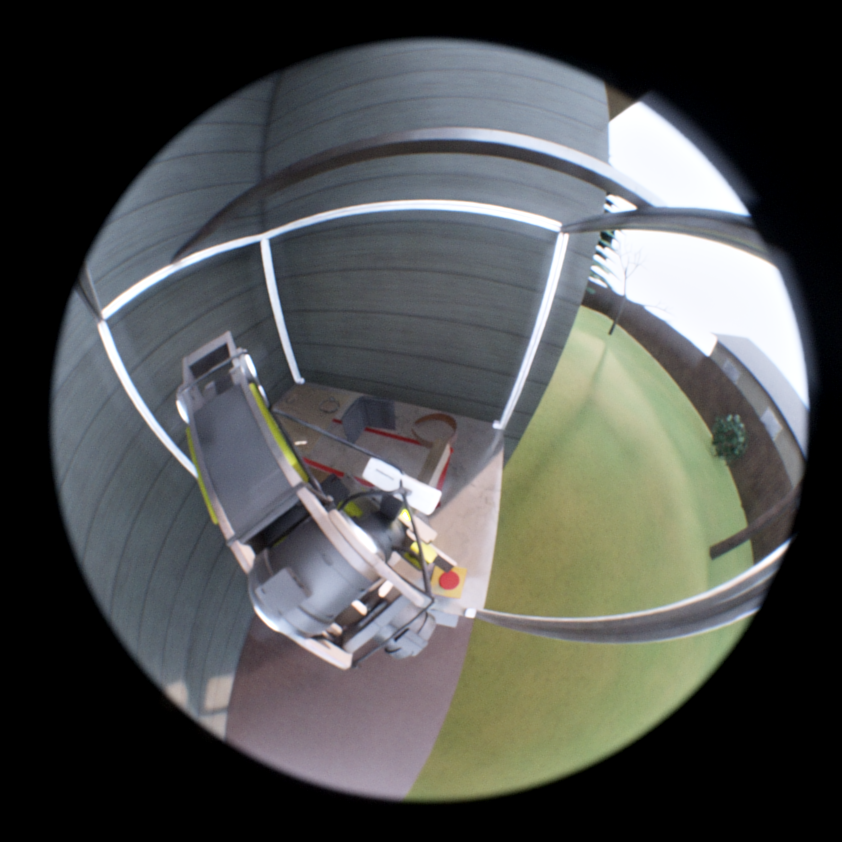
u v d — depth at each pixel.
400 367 0.817
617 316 5.476
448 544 0.465
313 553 0.087
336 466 0.593
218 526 0.558
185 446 0.422
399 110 0.157
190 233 0.196
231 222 0.316
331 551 0.090
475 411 0.880
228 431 0.111
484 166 0.286
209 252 0.260
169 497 0.338
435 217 0.426
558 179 0.252
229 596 0.520
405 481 0.232
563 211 0.318
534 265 0.457
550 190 0.286
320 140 0.220
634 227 0.095
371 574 0.095
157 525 0.261
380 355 0.798
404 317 0.670
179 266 0.191
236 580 0.597
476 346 0.684
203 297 0.369
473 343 0.680
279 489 0.106
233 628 0.457
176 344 0.327
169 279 0.213
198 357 0.131
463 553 0.450
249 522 0.087
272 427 0.123
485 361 0.714
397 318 0.678
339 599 0.082
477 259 0.490
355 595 0.090
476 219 0.408
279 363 0.847
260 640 0.537
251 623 0.595
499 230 0.415
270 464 0.112
